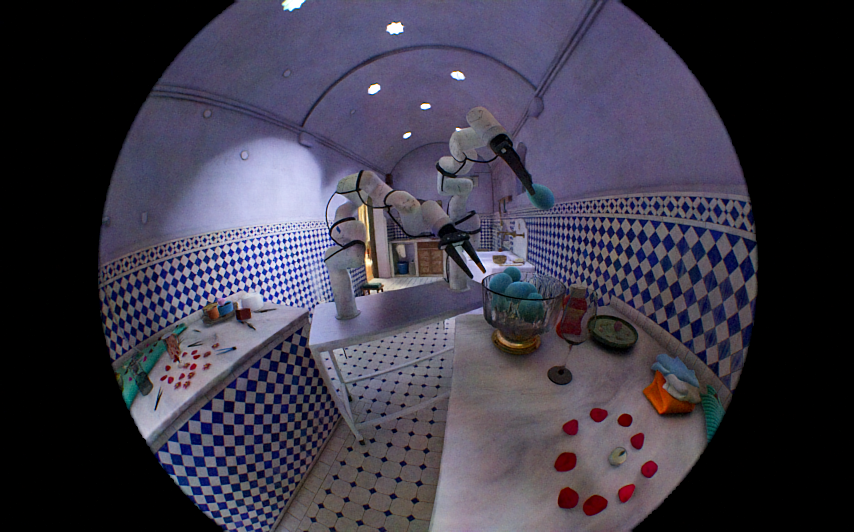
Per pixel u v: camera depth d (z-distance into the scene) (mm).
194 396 158
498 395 342
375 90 1619
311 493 350
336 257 699
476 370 432
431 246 3922
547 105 933
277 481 272
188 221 483
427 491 484
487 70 1082
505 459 191
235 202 860
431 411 1028
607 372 298
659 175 263
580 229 880
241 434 266
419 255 4011
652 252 354
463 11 441
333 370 1392
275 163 1176
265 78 569
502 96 1412
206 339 415
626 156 415
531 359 436
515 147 1960
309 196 1722
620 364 300
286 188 1379
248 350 444
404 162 3953
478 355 490
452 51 955
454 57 1040
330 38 591
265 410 430
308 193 1699
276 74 619
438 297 975
